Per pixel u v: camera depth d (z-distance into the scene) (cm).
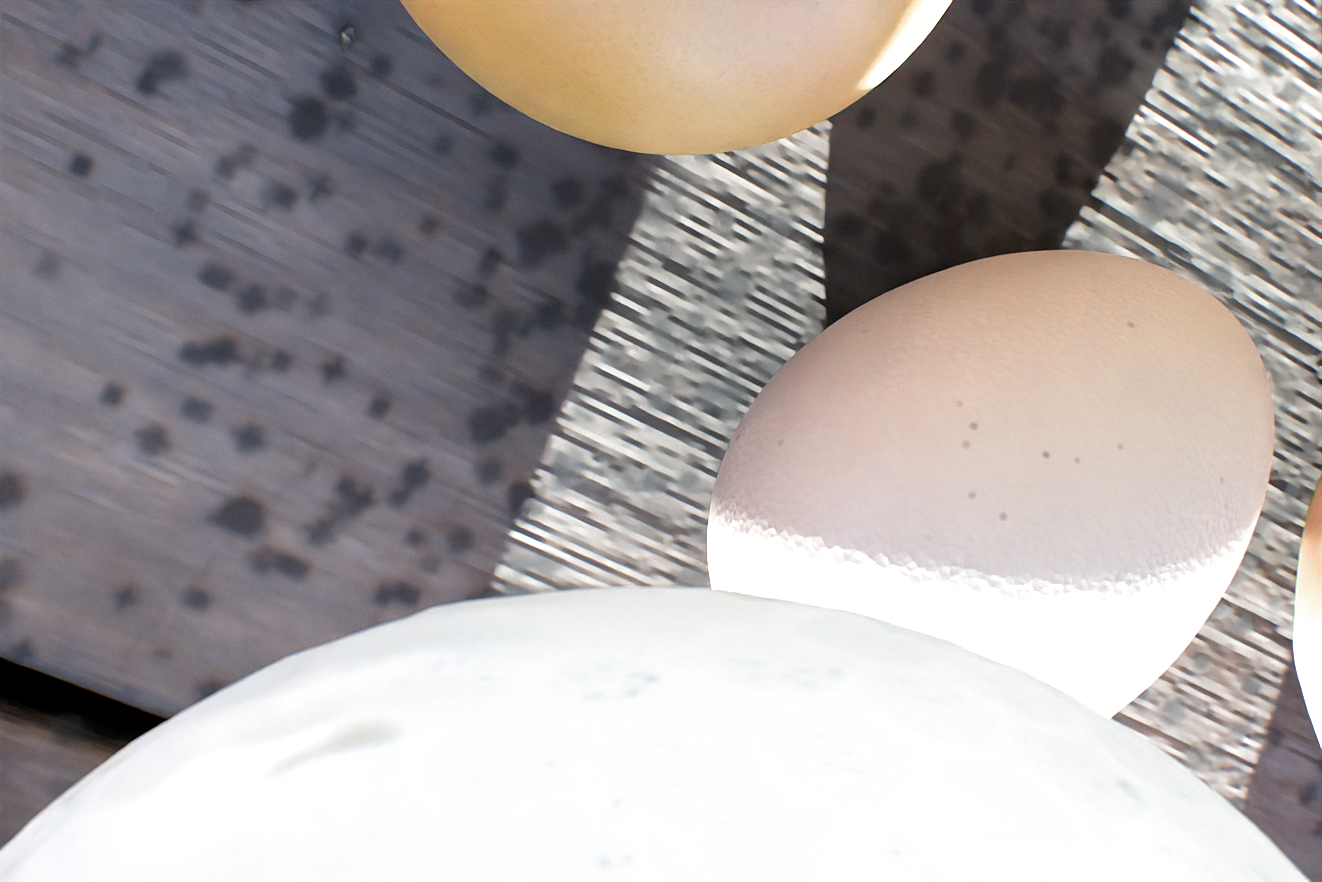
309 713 5.9
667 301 26.3
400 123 24.5
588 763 5.5
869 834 5.4
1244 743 31.3
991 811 5.6
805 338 27.1
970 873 5.4
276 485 25.0
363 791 5.5
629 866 5.3
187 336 24.2
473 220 25.1
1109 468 23.8
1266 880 6.1
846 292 27.1
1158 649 24.6
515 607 6.3
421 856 5.3
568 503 26.4
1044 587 23.5
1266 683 31.1
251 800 5.6
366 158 24.5
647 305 26.2
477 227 25.2
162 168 23.7
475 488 25.9
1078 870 5.5
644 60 20.4
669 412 26.6
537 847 5.3
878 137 26.8
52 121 23.1
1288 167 29.1
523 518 26.2
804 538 23.8
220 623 25.2
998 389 23.9
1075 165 27.9
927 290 25.1
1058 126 27.7
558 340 25.9
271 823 5.5
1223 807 6.3
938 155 27.1
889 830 5.5
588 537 26.6
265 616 25.4
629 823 5.4
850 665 6.0
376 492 25.5
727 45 20.3
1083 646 23.8
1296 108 28.9
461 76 24.7
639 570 27.0
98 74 23.2
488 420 25.7
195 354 24.2
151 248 23.8
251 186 24.1
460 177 24.9
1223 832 6.1
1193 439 24.4
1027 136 27.5
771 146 26.3
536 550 26.4
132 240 23.7
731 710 5.7
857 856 5.4
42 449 23.9
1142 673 24.7
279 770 5.7
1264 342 29.6
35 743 24.8
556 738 5.6
